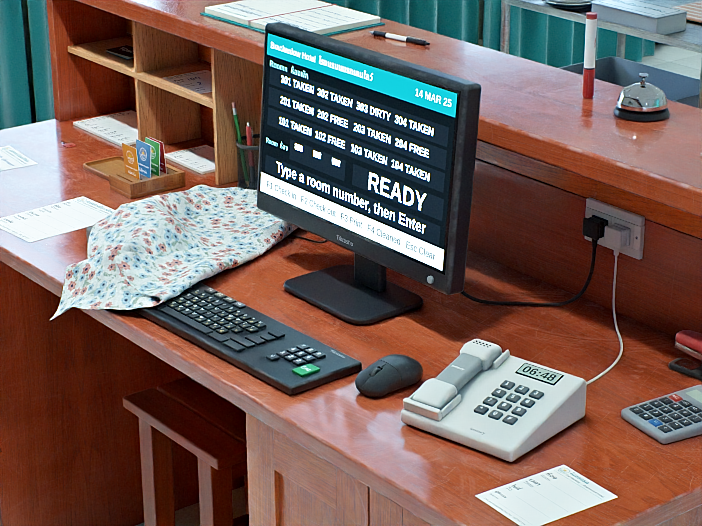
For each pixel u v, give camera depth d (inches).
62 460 135.46
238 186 129.52
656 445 90.54
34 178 132.76
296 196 111.56
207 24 124.73
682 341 98.26
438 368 99.70
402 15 244.76
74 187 130.69
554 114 102.63
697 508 86.99
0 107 209.02
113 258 110.24
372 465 88.58
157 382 139.12
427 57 115.50
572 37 267.41
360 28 122.98
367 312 106.36
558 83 109.18
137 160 128.02
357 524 91.26
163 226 115.65
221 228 121.71
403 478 87.26
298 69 109.34
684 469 88.03
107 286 109.24
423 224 101.65
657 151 95.69
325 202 109.13
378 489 88.02
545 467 88.30
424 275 102.37
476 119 98.23
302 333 102.97
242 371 99.43
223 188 128.85
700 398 94.16
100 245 115.56
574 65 187.21
